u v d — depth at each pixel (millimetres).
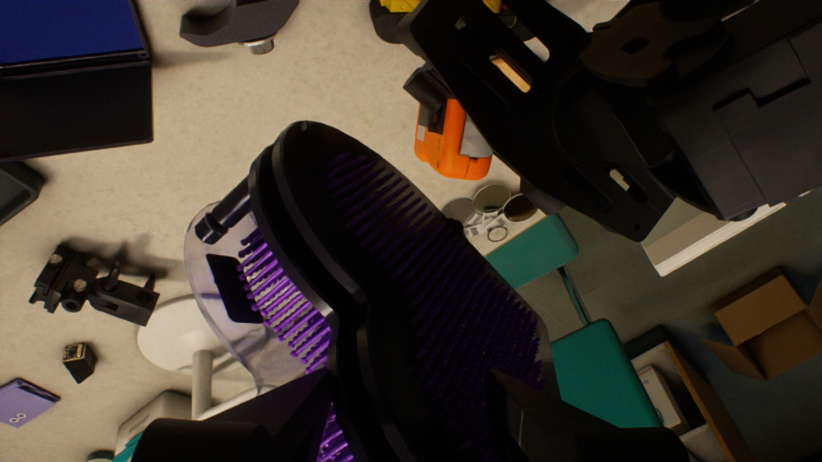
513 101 295
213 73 569
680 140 195
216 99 586
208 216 250
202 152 620
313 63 581
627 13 256
